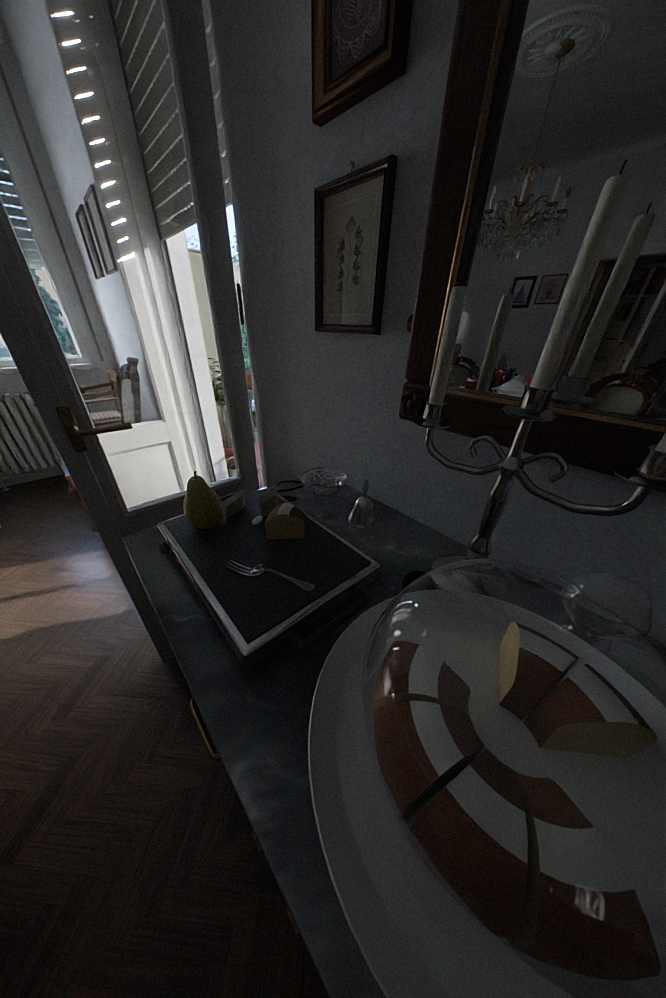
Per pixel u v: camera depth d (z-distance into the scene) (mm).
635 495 316
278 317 810
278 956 716
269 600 415
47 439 2613
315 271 640
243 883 808
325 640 416
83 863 832
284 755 305
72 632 1442
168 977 690
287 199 653
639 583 417
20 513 2305
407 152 452
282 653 399
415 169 452
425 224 467
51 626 1468
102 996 669
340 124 513
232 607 404
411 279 511
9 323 633
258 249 779
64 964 702
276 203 680
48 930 740
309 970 701
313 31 473
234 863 837
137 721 1128
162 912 766
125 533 979
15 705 1167
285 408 934
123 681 1252
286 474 1072
